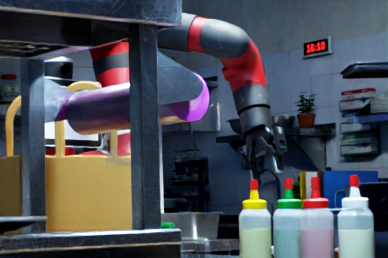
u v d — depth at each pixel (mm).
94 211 1875
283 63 6898
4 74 4008
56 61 2461
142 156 1385
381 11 6175
